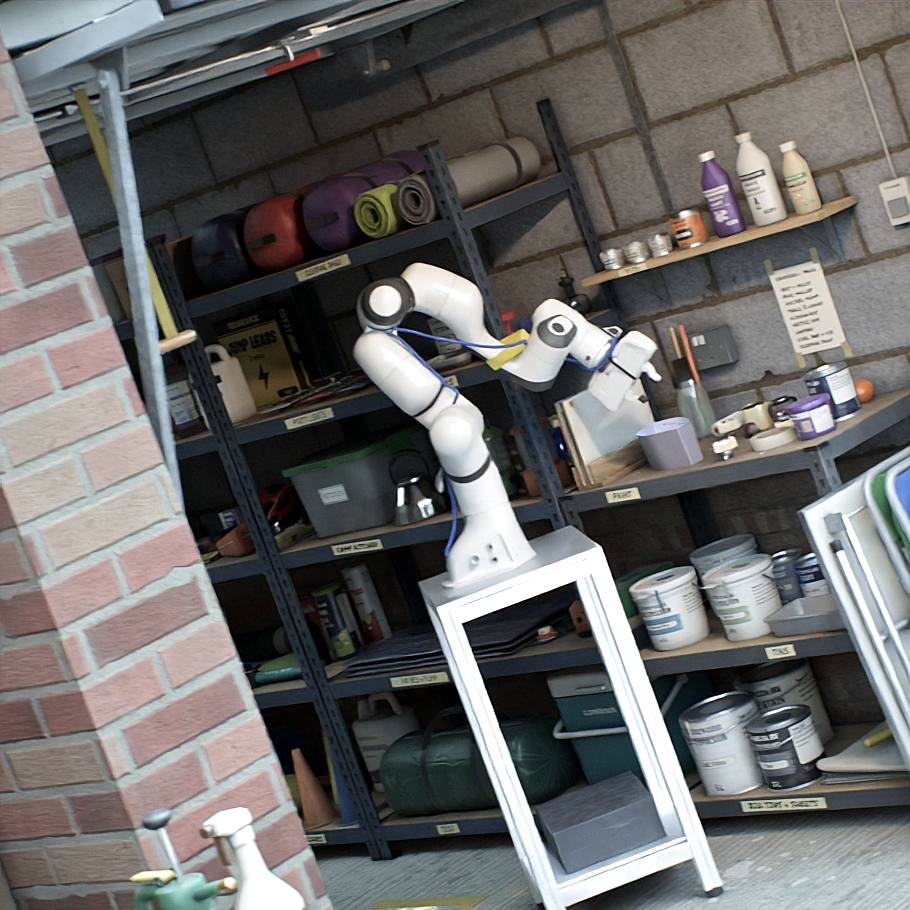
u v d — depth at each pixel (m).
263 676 7.457
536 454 6.335
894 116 5.886
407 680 6.936
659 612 6.298
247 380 7.514
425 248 7.003
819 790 6.109
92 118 4.217
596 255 6.568
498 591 5.832
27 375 3.641
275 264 6.785
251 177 7.367
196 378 7.098
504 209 6.376
